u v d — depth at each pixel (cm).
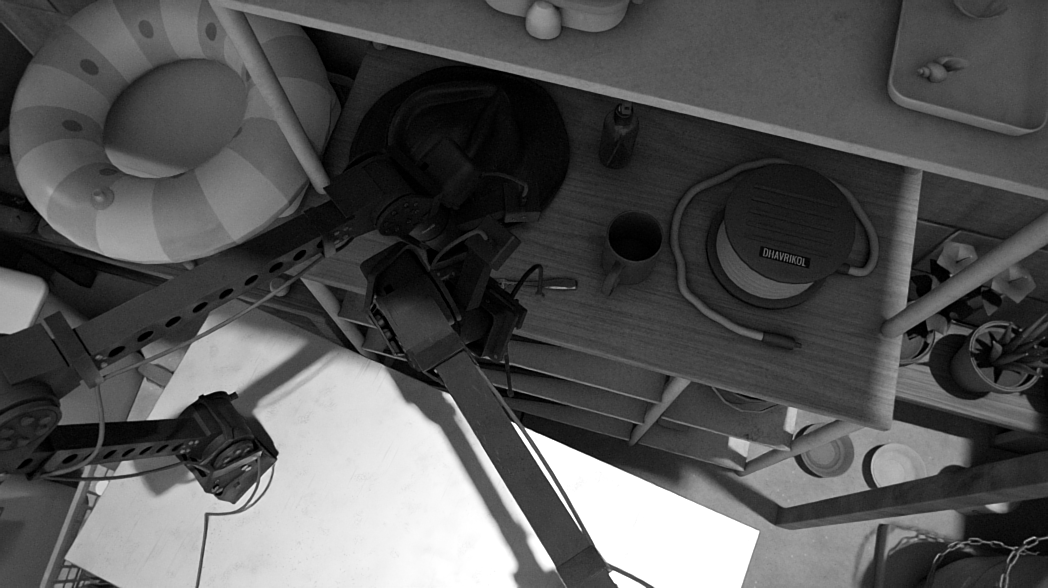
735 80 76.2
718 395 139.1
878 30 78.1
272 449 118.0
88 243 113.5
